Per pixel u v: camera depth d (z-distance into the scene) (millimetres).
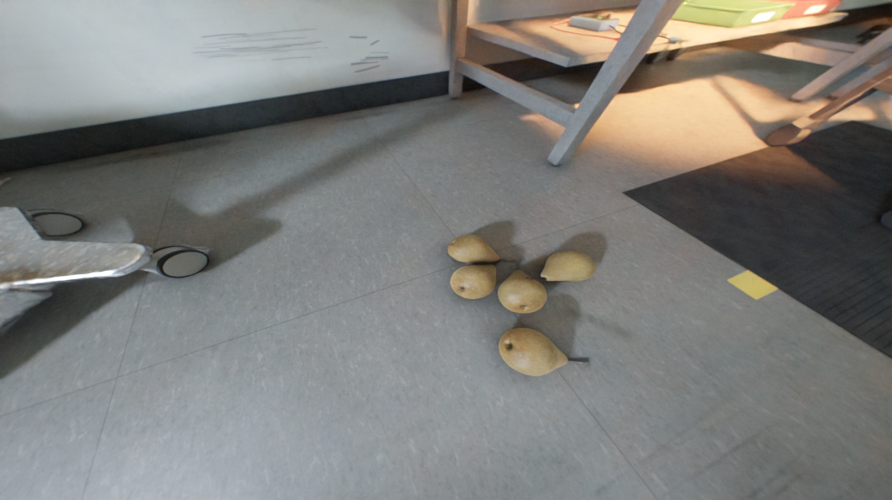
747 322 362
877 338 340
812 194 531
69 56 537
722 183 563
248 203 567
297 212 543
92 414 310
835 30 1417
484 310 385
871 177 561
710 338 349
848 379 312
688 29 612
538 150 679
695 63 1112
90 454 285
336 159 677
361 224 513
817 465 263
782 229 470
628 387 313
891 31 644
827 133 689
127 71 590
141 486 266
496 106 873
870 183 549
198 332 374
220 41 600
